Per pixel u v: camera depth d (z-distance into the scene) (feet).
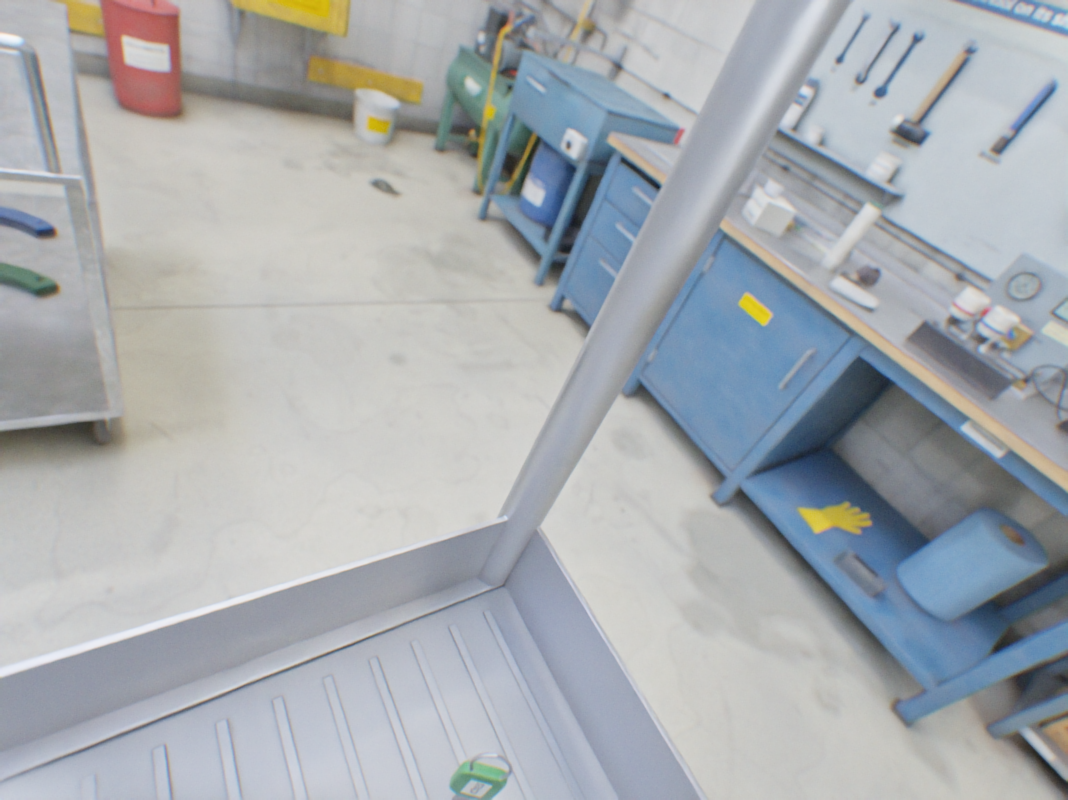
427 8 11.908
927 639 5.782
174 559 4.318
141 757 0.950
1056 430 4.875
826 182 7.795
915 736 5.517
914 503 7.396
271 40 10.904
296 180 9.681
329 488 5.284
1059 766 5.427
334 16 9.810
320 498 5.170
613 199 7.941
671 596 5.754
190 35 10.227
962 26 6.323
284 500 5.025
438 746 1.119
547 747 1.189
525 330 8.637
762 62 0.665
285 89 11.613
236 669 1.095
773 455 6.880
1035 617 6.509
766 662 5.554
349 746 1.062
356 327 7.235
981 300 4.850
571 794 1.138
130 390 5.320
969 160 6.421
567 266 8.922
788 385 6.149
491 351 7.897
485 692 1.224
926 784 5.159
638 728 1.083
